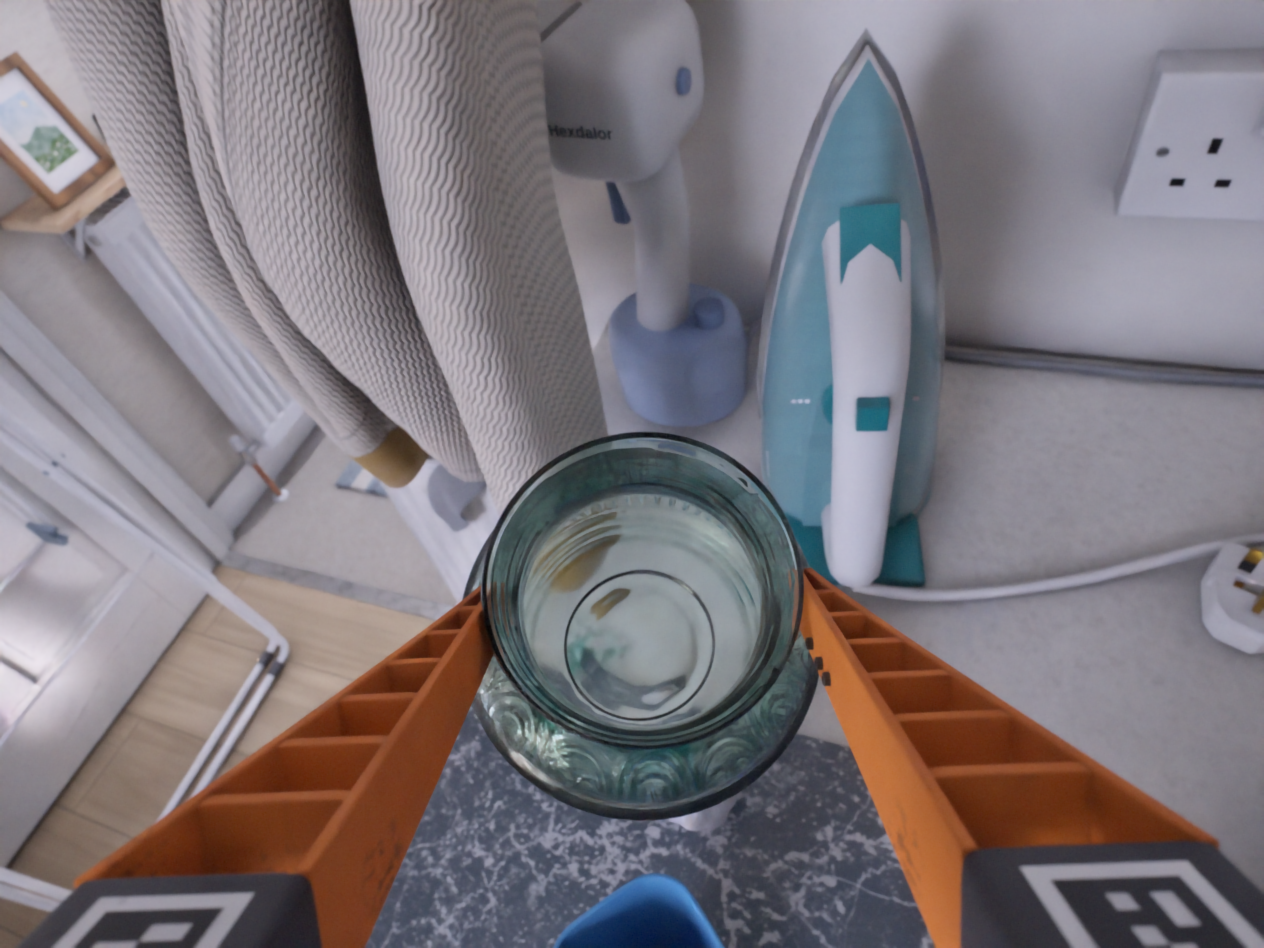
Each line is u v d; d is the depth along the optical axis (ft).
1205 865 0.243
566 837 1.390
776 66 1.653
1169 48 1.401
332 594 5.570
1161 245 1.671
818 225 1.244
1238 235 1.604
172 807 4.671
